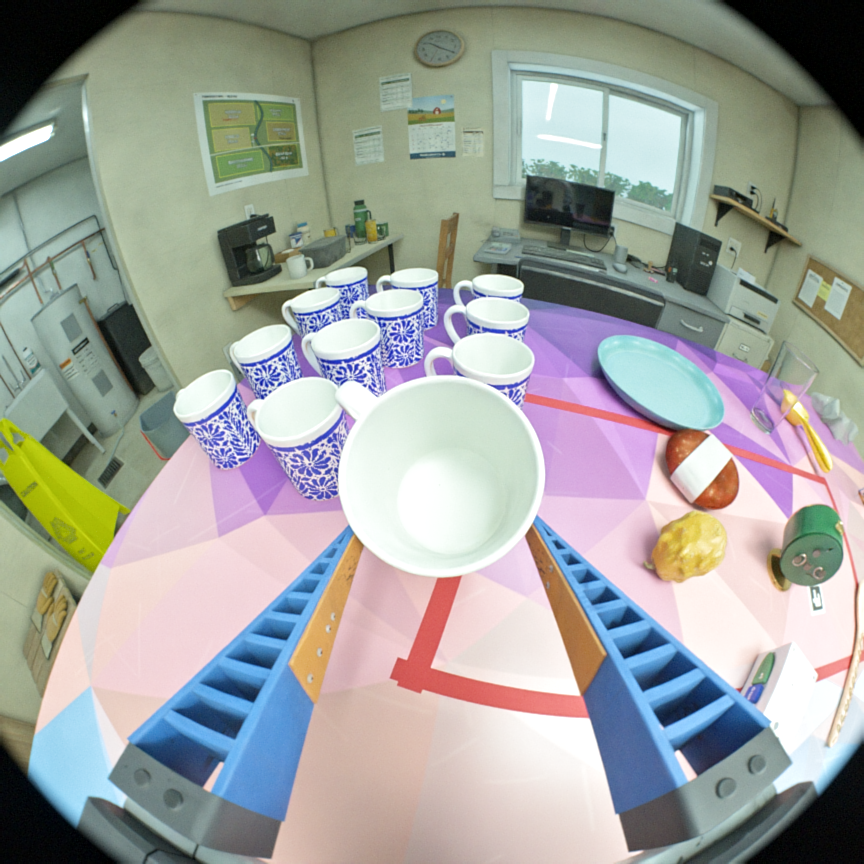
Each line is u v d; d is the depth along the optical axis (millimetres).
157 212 699
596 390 410
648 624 58
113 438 1640
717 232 1073
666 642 50
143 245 712
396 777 130
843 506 196
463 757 142
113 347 1620
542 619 215
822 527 122
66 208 714
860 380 402
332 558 104
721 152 674
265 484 319
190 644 188
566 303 730
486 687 181
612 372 431
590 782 109
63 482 709
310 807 102
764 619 156
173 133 529
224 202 1007
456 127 1209
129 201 546
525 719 159
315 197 1620
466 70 881
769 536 217
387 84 1018
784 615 147
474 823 98
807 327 762
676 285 1209
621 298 640
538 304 621
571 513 281
